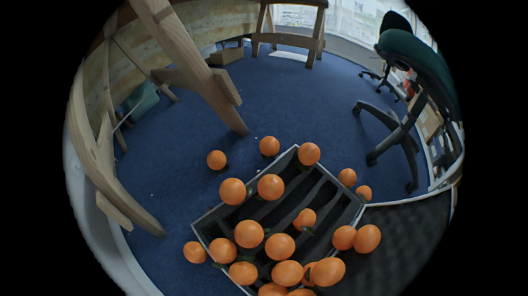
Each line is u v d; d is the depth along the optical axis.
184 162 0.432
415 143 0.333
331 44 1.571
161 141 0.497
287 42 0.922
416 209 0.094
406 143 0.324
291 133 0.509
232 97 0.299
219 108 0.321
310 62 0.945
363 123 0.559
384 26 0.339
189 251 0.195
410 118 0.280
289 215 0.281
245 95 0.680
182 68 0.194
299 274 0.147
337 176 0.394
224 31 0.788
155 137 0.515
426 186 0.268
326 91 0.731
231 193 0.255
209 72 0.222
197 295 0.146
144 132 0.544
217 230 0.293
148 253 0.197
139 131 0.554
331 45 1.586
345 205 0.301
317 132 0.513
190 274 0.197
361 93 0.778
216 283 0.193
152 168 0.409
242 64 1.030
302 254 0.250
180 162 0.431
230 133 0.513
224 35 0.819
